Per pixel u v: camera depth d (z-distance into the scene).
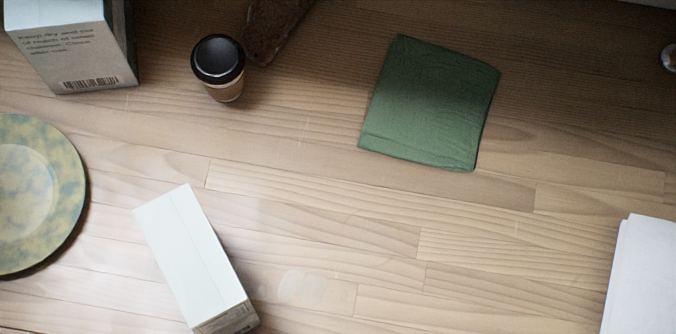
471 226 1.186
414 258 1.172
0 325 1.138
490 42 1.262
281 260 1.168
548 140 1.222
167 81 1.237
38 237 1.162
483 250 1.177
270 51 1.235
